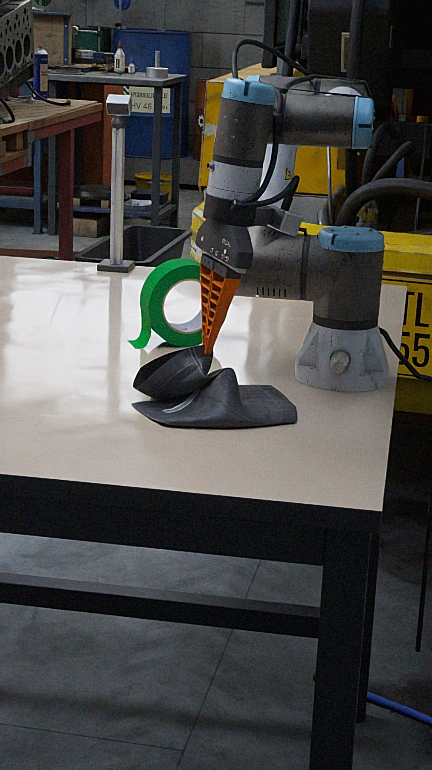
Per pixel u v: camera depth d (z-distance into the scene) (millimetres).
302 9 3214
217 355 1912
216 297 1632
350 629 1416
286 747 2540
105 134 7967
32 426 1574
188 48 9430
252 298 2274
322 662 1433
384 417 1664
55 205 7493
